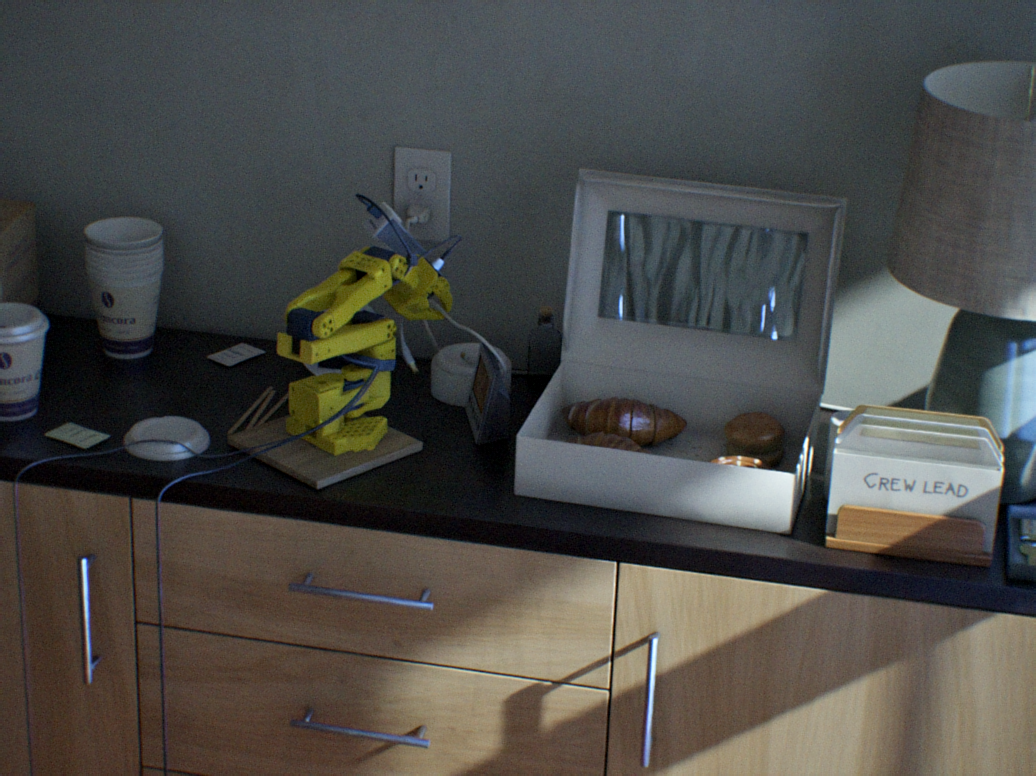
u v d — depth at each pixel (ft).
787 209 8.033
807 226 8.026
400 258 7.978
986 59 8.057
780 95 8.273
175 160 8.910
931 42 8.076
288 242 8.944
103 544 7.976
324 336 7.699
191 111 8.812
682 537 7.523
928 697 7.500
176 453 7.940
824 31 8.144
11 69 8.909
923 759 7.597
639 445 8.099
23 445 8.006
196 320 9.173
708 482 7.567
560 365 8.279
